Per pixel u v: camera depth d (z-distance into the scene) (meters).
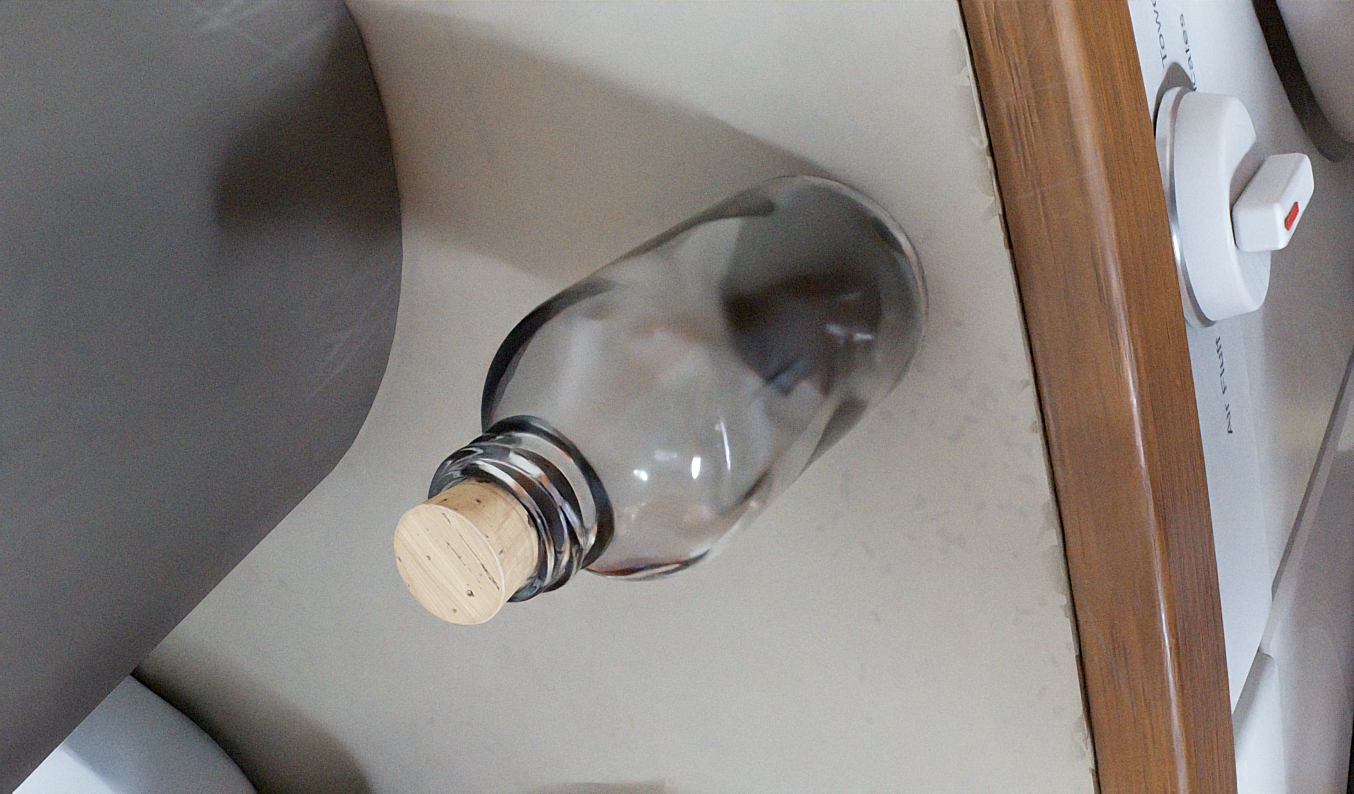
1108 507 0.245
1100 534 0.247
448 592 0.177
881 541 0.269
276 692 0.371
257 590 0.359
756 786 0.304
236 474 0.264
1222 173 0.319
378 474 0.324
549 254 0.281
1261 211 0.314
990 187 0.235
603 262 0.276
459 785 0.349
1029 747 0.269
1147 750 0.257
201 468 0.252
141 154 0.232
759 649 0.291
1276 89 0.485
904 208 0.244
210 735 0.393
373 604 0.340
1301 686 0.473
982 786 0.277
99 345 0.223
